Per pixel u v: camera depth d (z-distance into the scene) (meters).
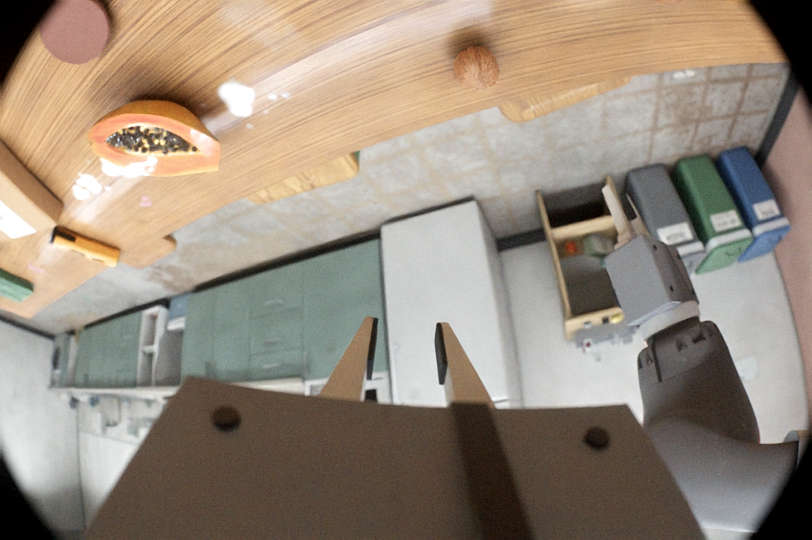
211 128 0.382
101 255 0.552
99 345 3.466
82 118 0.311
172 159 0.348
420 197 2.175
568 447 0.072
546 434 0.076
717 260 1.729
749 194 1.589
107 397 3.869
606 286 2.291
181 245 2.391
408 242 2.234
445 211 2.209
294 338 2.365
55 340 4.340
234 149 0.420
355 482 0.062
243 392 0.081
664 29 0.273
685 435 0.223
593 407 0.084
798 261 1.478
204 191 0.485
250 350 2.478
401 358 2.008
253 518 0.051
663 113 1.531
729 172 1.712
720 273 1.962
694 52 0.291
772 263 1.780
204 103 0.346
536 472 0.065
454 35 0.308
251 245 2.501
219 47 0.287
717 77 1.238
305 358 2.243
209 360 2.609
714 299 1.935
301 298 2.449
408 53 0.326
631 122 1.615
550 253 2.428
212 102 0.347
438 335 0.157
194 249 2.463
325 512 0.055
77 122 0.313
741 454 0.176
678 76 1.290
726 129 1.569
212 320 2.730
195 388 0.079
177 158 0.348
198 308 2.846
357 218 2.325
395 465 0.067
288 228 2.354
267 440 0.069
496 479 0.059
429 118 0.410
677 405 0.261
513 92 0.376
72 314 3.511
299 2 0.260
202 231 2.266
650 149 1.803
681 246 1.707
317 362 2.241
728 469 0.178
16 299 0.691
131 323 3.252
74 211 0.462
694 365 0.261
